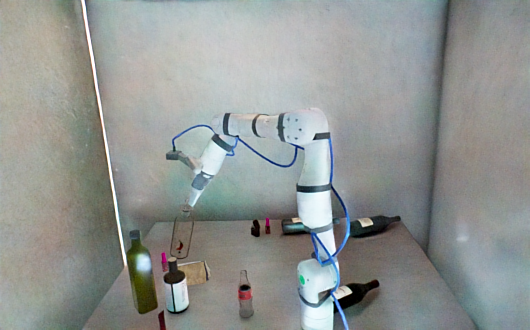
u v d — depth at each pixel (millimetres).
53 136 1627
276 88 2081
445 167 2072
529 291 1443
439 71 2058
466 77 1823
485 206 1709
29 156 1454
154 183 2230
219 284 1617
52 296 1566
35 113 1505
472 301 1852
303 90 2084
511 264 1543
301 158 2191
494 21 1589
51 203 1589
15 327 1331
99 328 1390
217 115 1239
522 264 1476
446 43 2004
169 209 2276
